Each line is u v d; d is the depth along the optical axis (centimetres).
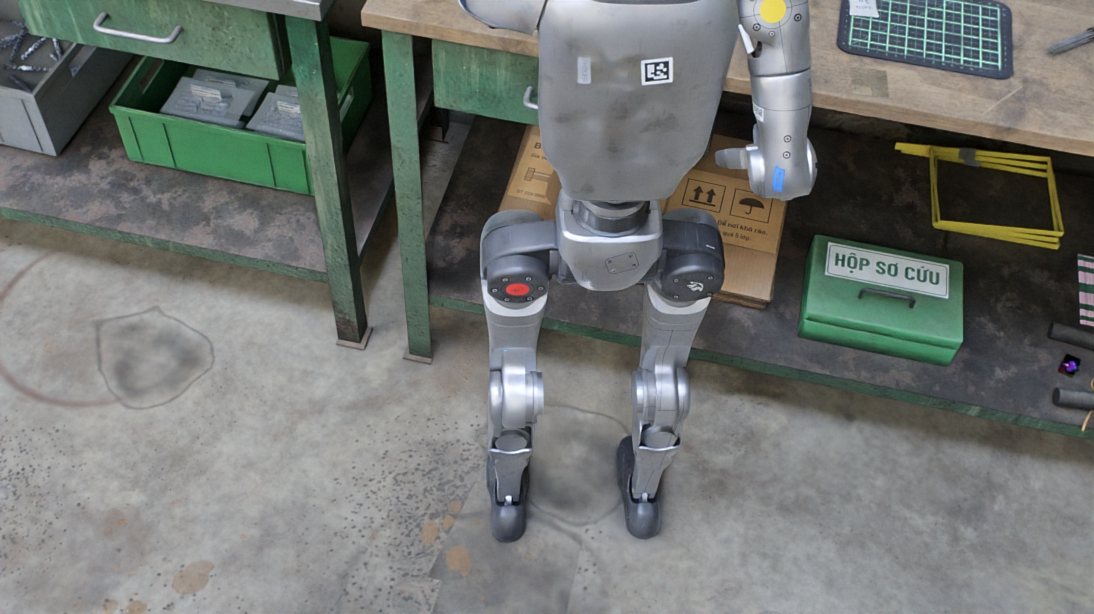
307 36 169.9
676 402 176.0
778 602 198.0
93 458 210.3
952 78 157.3
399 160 185.5
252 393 220.3
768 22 119.7
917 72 157.8
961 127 153.6
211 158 221.5
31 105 217.2
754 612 196.7
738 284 209.7
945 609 198.4
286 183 222.1
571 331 210.1
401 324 231.7
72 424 214.6
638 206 142.7
